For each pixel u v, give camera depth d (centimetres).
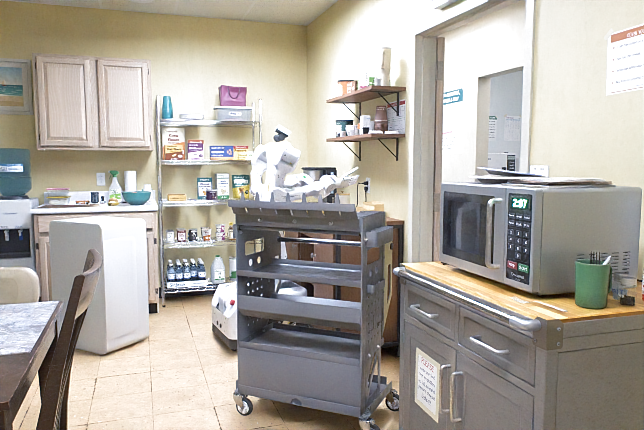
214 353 368.2
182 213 518.2
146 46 494.7
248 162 533.2
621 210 158.2
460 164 527.8
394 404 280.7
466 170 518.4
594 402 141.4
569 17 214.3
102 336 361.2
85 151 487.0
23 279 222.4
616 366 142.6
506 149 624.0
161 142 506.3
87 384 317.5
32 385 316.4
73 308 132.4
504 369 151.7
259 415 278.2
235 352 370.1
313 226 249.9
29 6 463.3
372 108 395.5
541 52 229.5
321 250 363.9
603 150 200.5
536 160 234.3
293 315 258.8
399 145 356.4
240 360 274.3
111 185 487.7
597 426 142.4
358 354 263.1
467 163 516.5
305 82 543.6
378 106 358.1
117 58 460.1
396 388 311.3
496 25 469.0
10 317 181.8
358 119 421.2
